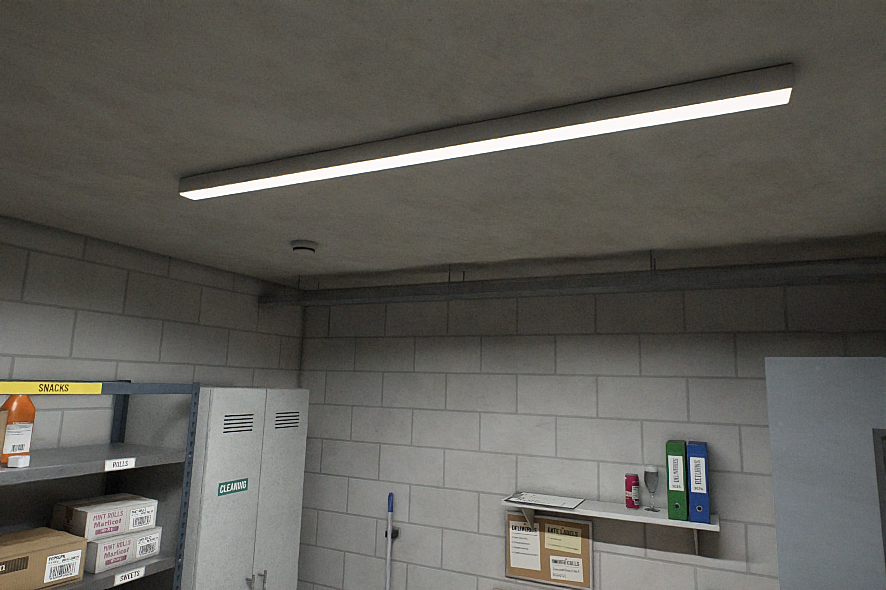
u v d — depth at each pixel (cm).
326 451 327.4
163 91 111.1
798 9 82.4
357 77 104.1
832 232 195.3
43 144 138.4
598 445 263.0
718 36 89.2
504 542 274.7
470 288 259.2
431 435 300.4
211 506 218.8
